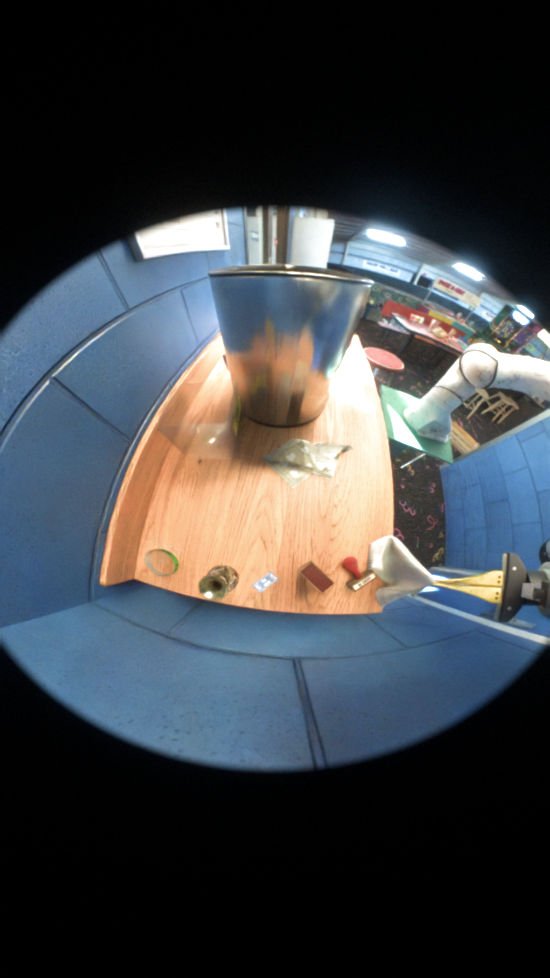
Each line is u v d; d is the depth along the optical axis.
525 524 0.553
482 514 0.900
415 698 0.080
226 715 0.076
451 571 0.915
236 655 0.185
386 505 0.378
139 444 0.317
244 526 0.360
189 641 0.197
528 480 0.563
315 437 0.428
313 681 0.138
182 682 0.110
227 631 0.252
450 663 0.121
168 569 0.326
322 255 0.878
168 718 0.057
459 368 0.296
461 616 0.263
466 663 0.108
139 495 0.329
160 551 0.337
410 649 0.186
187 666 0.140
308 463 0.385
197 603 0.347
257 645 0.220
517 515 0.619
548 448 0.421
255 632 0.263
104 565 0.240
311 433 0.432
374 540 0.353
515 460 0.657
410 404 0.595
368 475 0.400
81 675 0.063
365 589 0.320
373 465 0.409
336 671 0.157
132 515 0.312
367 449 0.422
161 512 0.364
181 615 0.273
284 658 0.190
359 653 0.198
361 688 0.117
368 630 0.277
